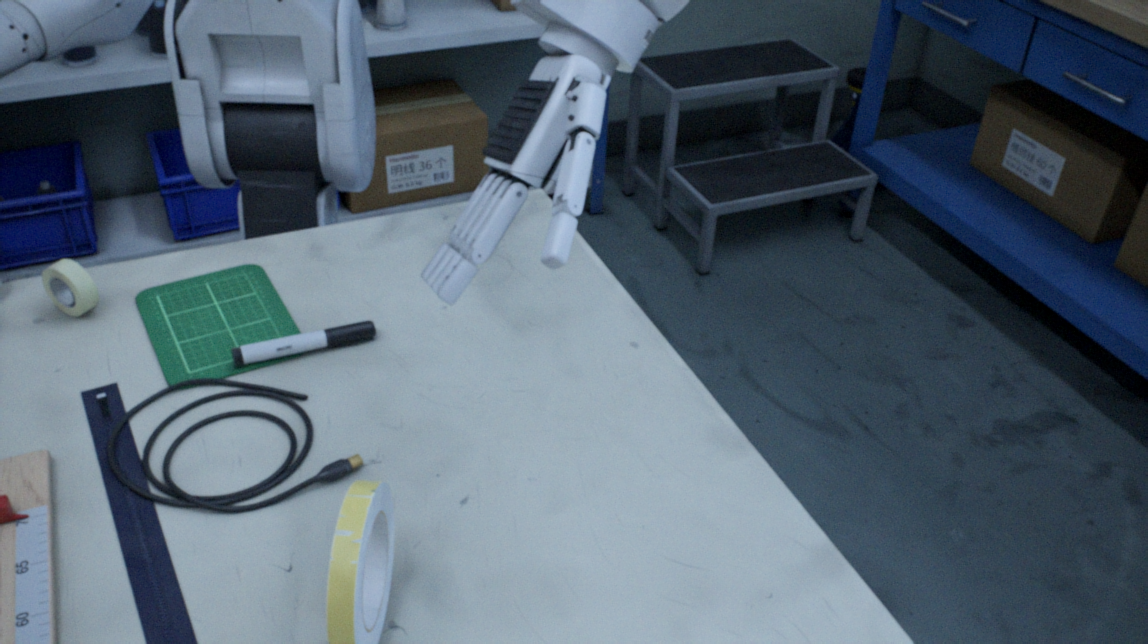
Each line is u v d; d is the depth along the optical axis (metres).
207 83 1.226
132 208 2.471
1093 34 1.941
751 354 2.286
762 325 2.379
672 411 0.925
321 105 1.248
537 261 1.121
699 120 3.113
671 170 2.571
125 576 0.749
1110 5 1.880
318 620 0.725
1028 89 2.468
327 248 1.127
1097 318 2.073
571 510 0.821
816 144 2.719
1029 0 2.064
